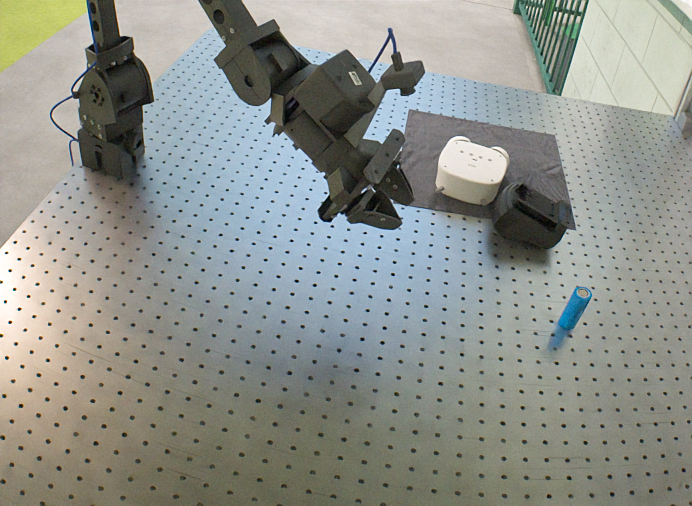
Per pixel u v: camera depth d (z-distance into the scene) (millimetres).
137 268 650
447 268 784
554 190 1008
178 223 751
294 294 686
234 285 673
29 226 645
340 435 500
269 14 3789
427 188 956
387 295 716
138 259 665
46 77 2489
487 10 4673
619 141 1217
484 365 626
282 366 573
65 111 2285
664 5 1792
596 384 609
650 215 973
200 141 946
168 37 3190
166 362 531
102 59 721
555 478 474
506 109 1271
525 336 680
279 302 665
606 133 1242
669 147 1225
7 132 2018
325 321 653
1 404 388
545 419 554
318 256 760
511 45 4062
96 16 726
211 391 513
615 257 853
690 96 1317
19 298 530
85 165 800
